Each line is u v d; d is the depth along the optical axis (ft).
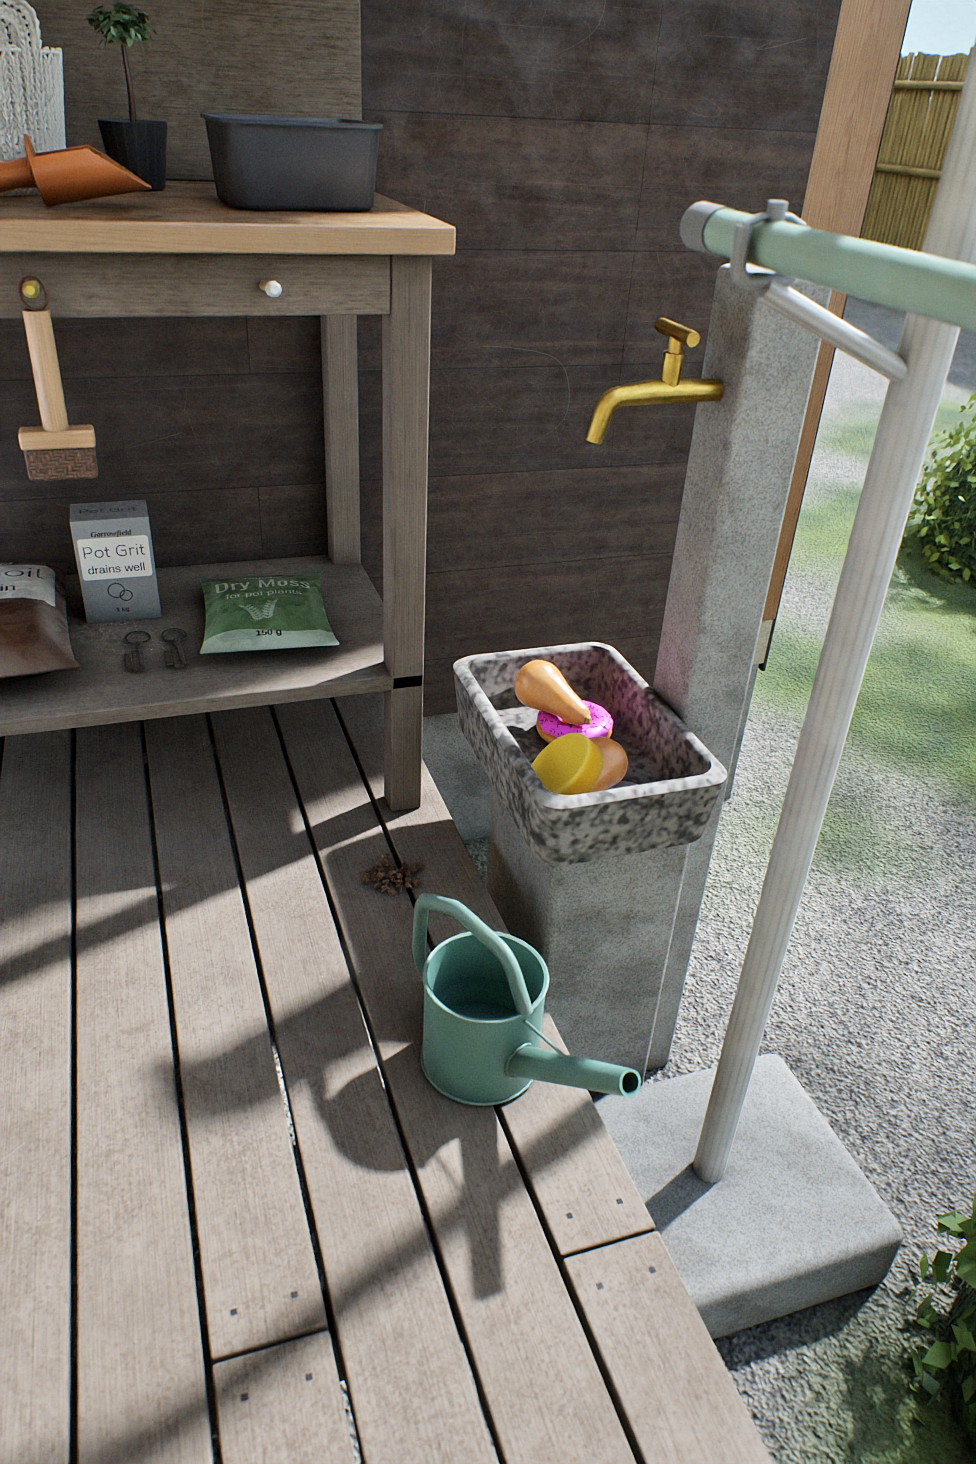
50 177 3.443
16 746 5.379
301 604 4.902
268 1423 2.746
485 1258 3.160
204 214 3.616
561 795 3.888
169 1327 2.943
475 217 5.144
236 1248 3.149
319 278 3.696
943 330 2.734
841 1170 4.778
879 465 2.959
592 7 4.826
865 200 5.762
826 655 3.305
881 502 2.994
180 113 4.498
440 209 5.073
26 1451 2.661
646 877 4.495
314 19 4.475
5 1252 3.101
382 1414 2.777
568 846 3.988
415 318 3.868
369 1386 2.835
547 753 4.268
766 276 2.553
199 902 4.446
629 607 6.682
